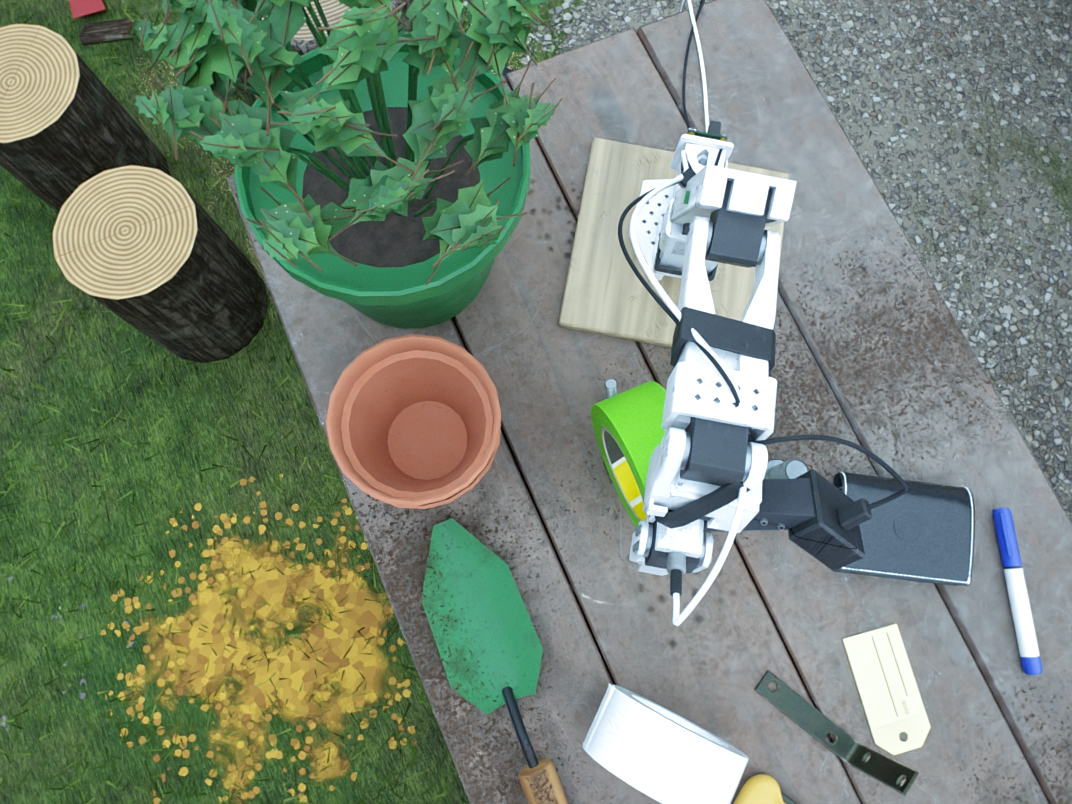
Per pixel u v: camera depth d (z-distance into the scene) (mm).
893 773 547
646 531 465
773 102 755
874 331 702
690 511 426
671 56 764
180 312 1311
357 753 1391
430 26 391
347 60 370
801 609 642
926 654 636
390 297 519
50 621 1426
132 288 1209
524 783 575
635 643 631
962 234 1676
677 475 428
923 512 639
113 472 1494
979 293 1644
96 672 1408
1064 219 1694
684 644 632
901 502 640
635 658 628
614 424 562
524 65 1739
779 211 442
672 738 516
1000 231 1681
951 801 610
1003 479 673
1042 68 1786
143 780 1365
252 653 1424
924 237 1671
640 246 686
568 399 678
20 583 1440
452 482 552
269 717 1399
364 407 581
